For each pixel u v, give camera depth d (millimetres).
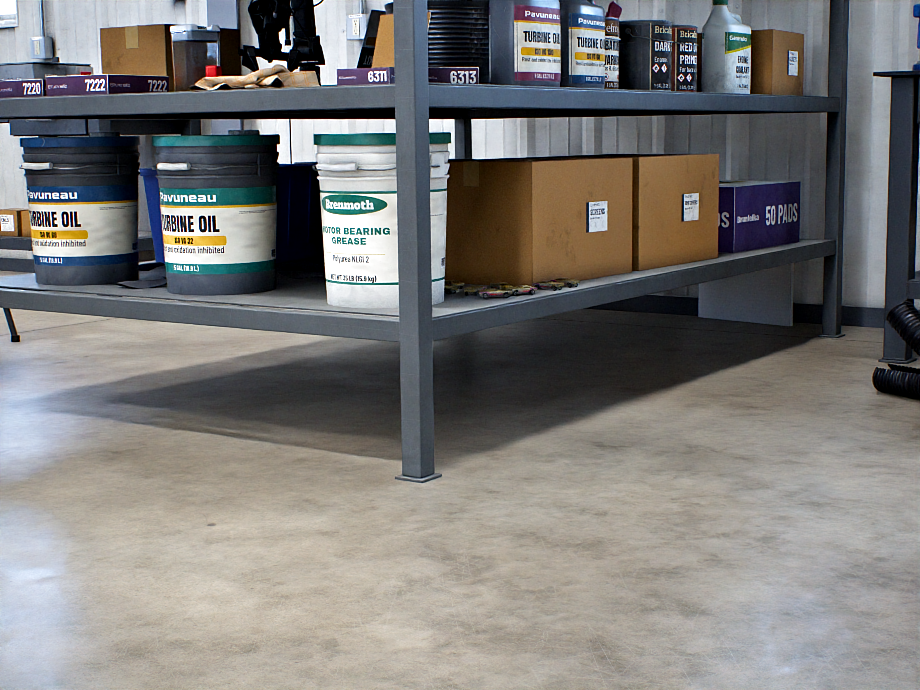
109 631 2088
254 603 2204
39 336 5194
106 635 2071
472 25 3627
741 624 2083
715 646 1995
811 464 3066
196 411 3744
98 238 3676
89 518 2707
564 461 3124
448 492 2868
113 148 3666
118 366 4493
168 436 3437
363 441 3353
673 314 5580
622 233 3786
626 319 5452
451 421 3572
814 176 5201
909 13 4942
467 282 3597
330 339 5023
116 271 3719
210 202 3375
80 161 3627
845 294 5212
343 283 3145
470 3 3607
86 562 2428
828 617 2108
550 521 2645
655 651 1979
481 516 2686
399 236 2910
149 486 2949
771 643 2004
